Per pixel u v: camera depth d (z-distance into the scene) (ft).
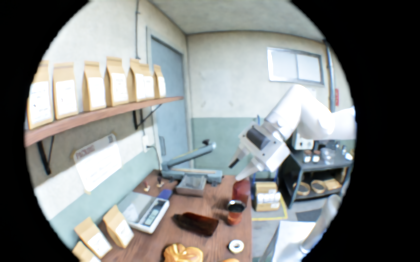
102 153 2.232
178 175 3.295
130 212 2.082
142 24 2.997
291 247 1.444
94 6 1.455
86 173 1.866
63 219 1.268
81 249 0.892
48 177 1.196
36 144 1.054
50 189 1.191
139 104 1.660
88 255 0.921
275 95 6.109
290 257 1.262
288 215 4.736
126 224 1.687
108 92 1.619
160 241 1.736
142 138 3.423
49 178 1.210
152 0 3.016
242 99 6.624
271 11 3.326
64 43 1.226
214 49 6.280
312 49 4.715
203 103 7.191
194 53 6.584
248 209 2.230
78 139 1.764
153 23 3.484
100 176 2.153
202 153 3.022
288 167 6.810
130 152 3.018
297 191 5.091
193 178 3.136
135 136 3.194
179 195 2.811
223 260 1.365
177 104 5.912
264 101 6.348
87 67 1.159
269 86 6.079
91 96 1.213
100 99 1.351
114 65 1.631
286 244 1.547
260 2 2.927
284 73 5.884
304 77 5.508
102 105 1.400
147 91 2.387
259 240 3.990
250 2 3.071
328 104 5.229
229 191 2.800
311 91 5.420
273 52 5.737
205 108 7.235
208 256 1.459
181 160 3.198
